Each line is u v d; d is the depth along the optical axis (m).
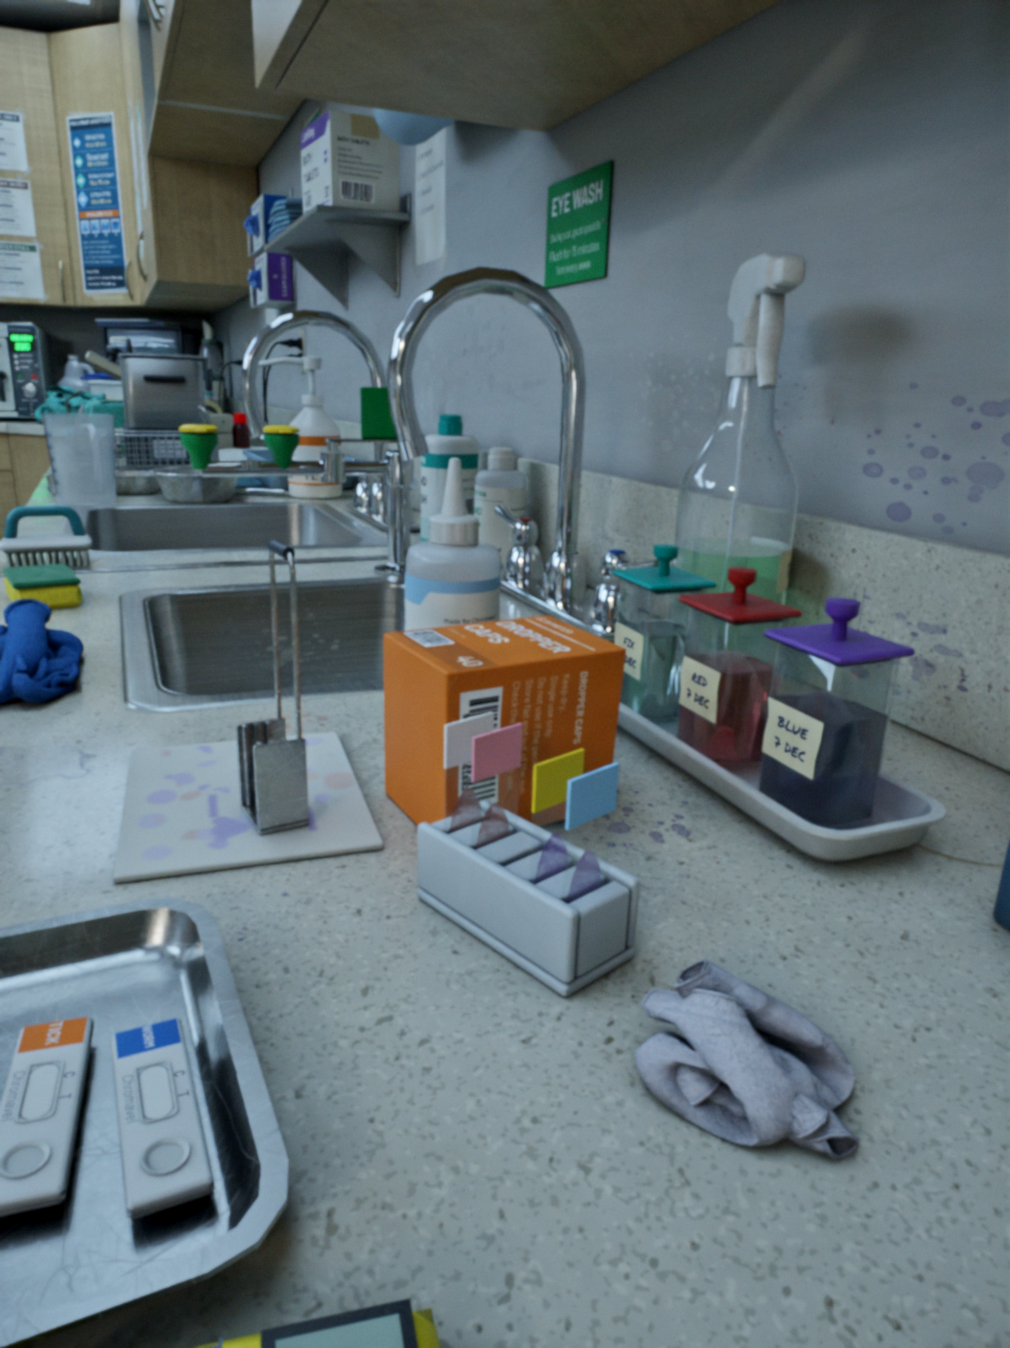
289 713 0.607
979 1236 0.243
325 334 2.202
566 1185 0.254
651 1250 0.236
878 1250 0.238
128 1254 0.230
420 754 0.440
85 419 1.481
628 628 0.594
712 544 0.645
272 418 2.920
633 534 0.916
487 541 1.102
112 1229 0.236
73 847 0.427
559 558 0.883
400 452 0.801
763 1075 0.271
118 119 3.714
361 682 0.667
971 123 0.549
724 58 0.753
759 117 0.720
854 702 0.431
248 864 0.413
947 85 0.561
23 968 0.330
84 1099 0.278
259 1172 0.235
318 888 0.399
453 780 0.376
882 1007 0.332
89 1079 0.286
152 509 1.521
